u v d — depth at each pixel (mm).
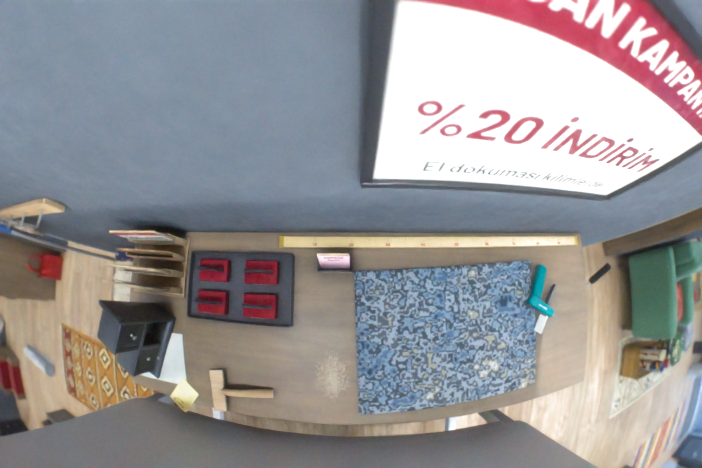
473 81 169
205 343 626
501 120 212
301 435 654
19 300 1386
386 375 603
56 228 659
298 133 266
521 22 107
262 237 702
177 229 686
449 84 176
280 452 524
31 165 209
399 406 580
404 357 614
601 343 1347
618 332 1355
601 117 169
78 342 1346
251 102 211
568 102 166
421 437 638
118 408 486
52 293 1410
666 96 99
